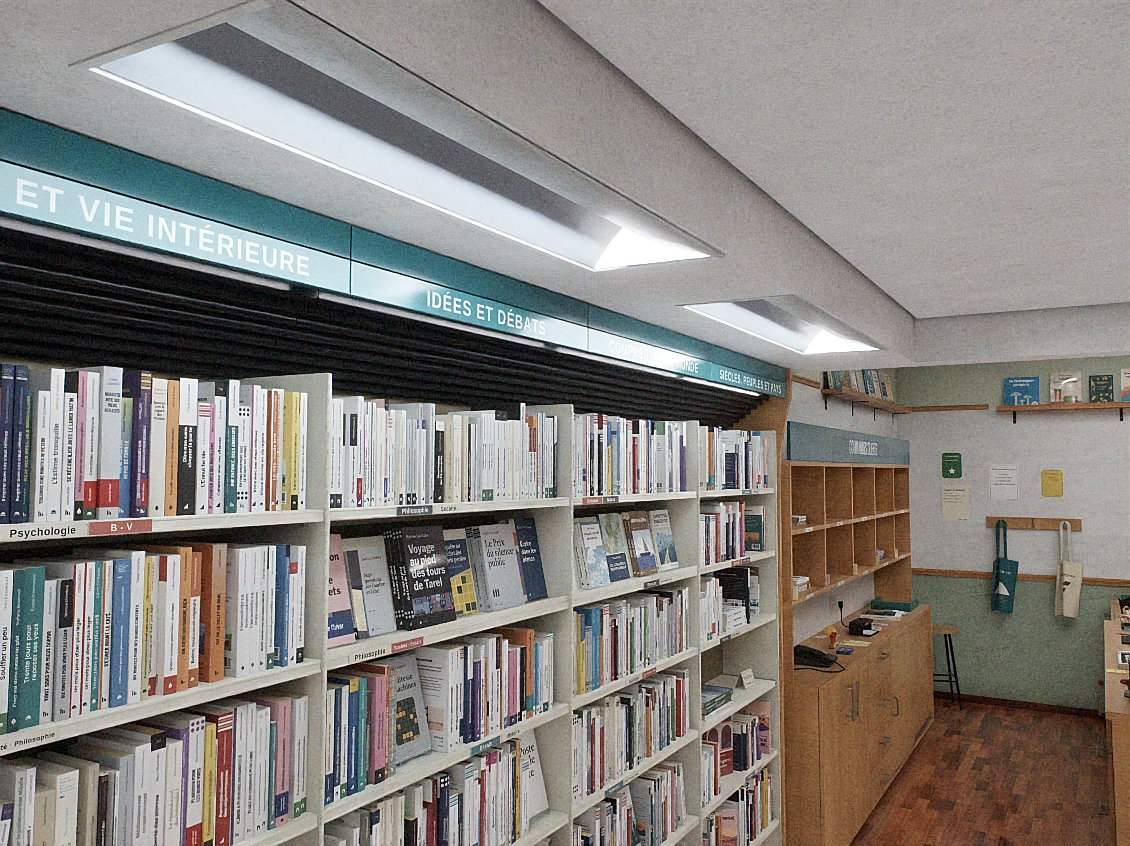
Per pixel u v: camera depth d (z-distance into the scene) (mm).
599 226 1973
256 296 1621
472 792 2074
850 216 2282
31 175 1178
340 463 1741
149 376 1403
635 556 2971
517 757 2246
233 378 1805
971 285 3126
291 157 1330
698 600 3207
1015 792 5383
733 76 1476
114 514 1339
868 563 5705
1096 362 7140
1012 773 5720
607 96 1446
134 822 1357
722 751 3593
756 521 3925
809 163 1891
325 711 1657
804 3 1248
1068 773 5732
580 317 2417
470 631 2057
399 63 1023
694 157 1757
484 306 2038
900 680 5608
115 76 1070
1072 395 7163
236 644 1523
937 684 7595
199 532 1731
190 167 1376
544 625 2474
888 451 6097
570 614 2434
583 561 2669
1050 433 7273
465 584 2186
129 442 1377
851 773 4459
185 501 1449
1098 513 7085
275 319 1692
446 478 2020
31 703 1237
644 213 1598
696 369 3109
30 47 992
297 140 1296
